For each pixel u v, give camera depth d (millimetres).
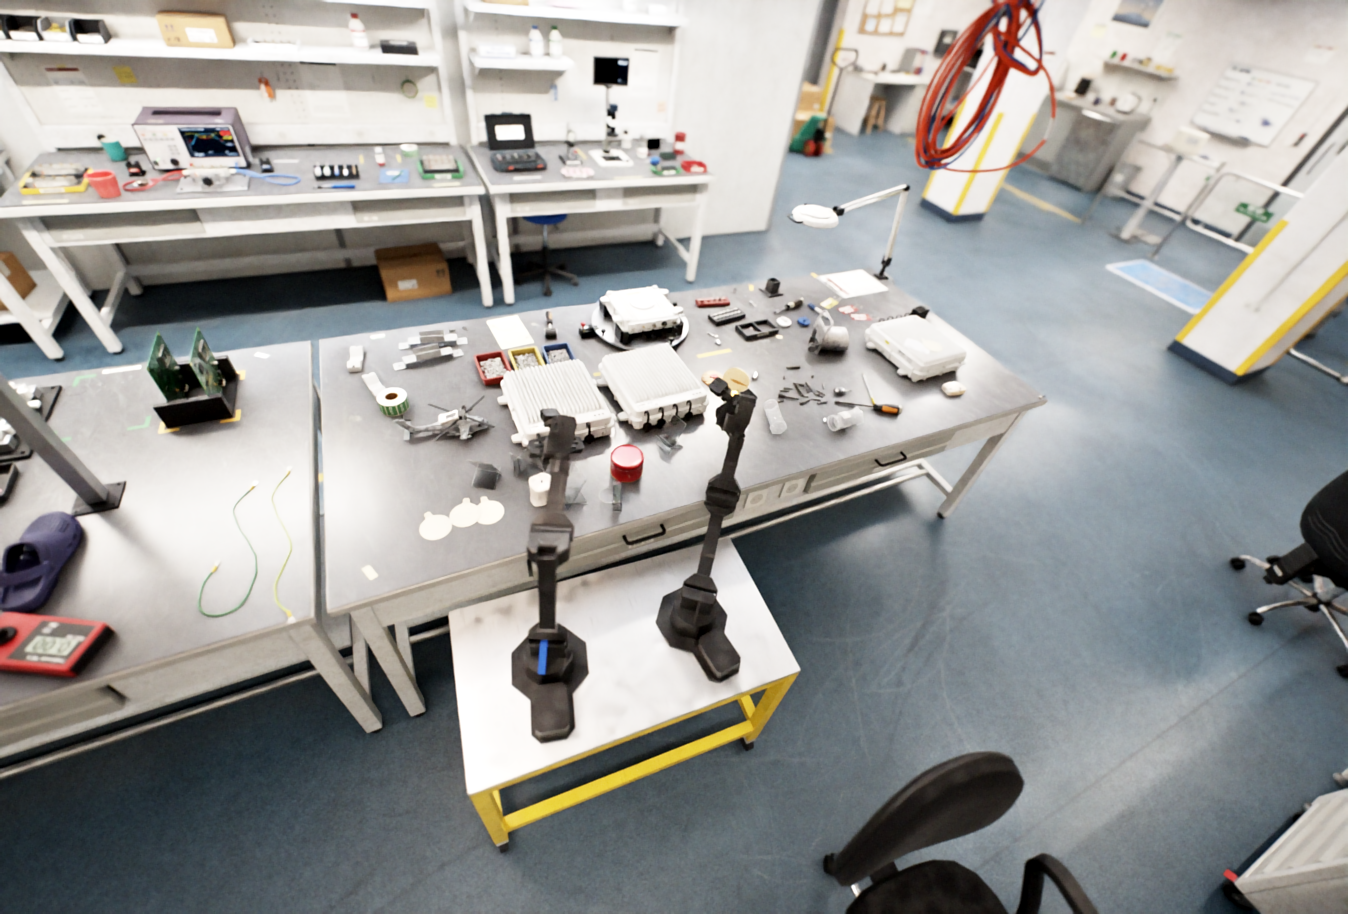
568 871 1706
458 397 1941
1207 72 6602
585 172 3580
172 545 1419
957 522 2932
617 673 1500
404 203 3232
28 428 1288
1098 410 3833
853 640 2373
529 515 1614
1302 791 2133
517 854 1721
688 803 1872
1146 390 4092
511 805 1811
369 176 3198
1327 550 2405
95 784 1726
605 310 2341
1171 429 3770
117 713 1707
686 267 4657
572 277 4183
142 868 1600
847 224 5755
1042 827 1942
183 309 3477
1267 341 4035
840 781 1973
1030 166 8146
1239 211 5387
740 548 2651
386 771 1839
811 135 7269
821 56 8288
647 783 1900
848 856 1217
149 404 1754
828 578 2586
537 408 1801
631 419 1894
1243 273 4072
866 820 1896
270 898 1586
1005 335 4445
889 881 1409
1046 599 2642
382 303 3772
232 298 3618
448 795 1810
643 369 2017
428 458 1726
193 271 3648
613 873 1715
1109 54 7422
